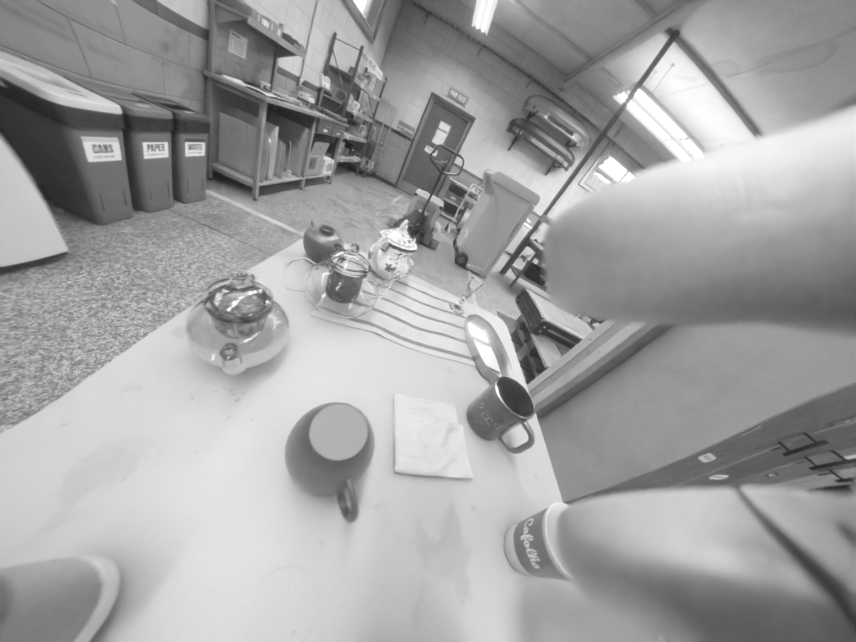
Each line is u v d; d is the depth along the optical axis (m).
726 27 1.797
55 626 0.089
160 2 1.072
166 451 0.198
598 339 1.074
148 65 1.162
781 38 1.662
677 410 0.752
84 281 0.849
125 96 1.044
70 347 0.674
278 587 0.169
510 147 4.874
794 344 0.531
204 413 0.239
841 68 1.636
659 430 0.779
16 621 0.078
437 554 0.242
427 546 0.245
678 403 0.758
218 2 1.255
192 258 1.264
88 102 0.809
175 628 0.126
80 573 0.102
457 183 5.082
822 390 0.460
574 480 0.990
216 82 1.546
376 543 0.227
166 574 0.142
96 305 0.817
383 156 5.260
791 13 1.535
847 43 1.530
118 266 0.987
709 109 2.713
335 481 0.202
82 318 0.756
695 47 2.111
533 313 1.663
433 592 0.213
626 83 3.316
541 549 0.225
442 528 0.266
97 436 0.175
